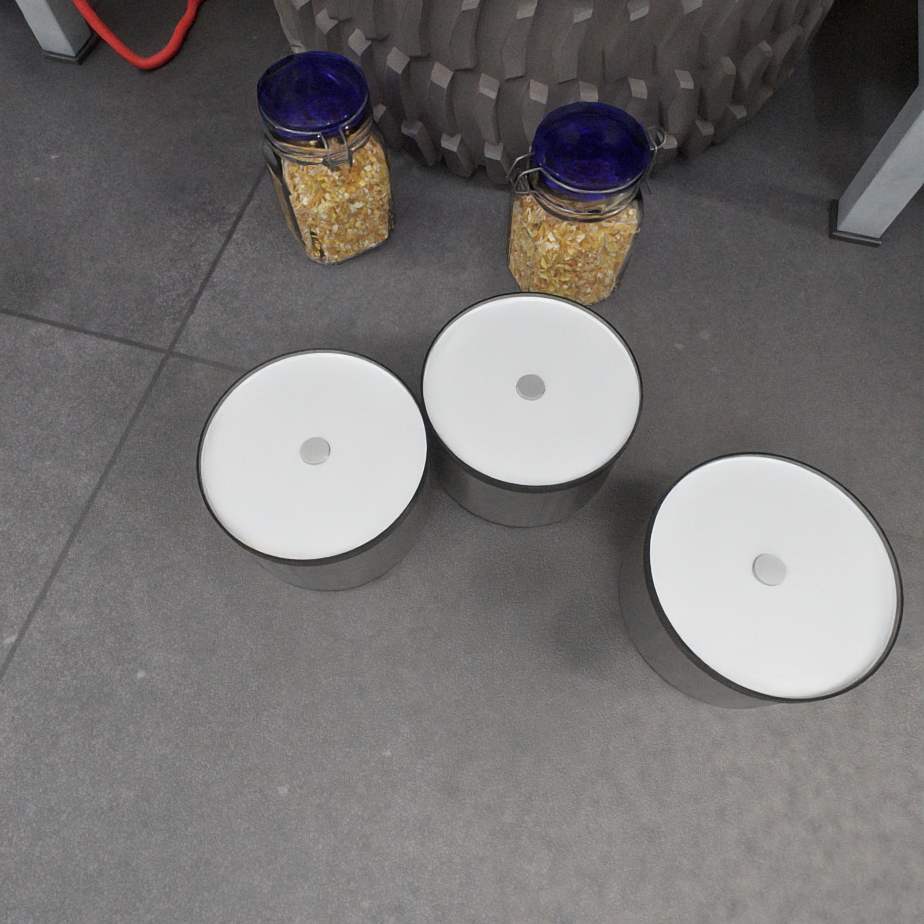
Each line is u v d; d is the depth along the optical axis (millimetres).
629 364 554
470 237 733
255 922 481
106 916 482
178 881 491
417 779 518
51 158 781
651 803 511
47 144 790
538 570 584
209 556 589
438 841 501
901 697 542
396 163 778
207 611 570
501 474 514
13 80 834
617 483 617
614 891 488
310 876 492
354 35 656
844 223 715
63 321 689
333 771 520
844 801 512
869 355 672
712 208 750
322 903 485
